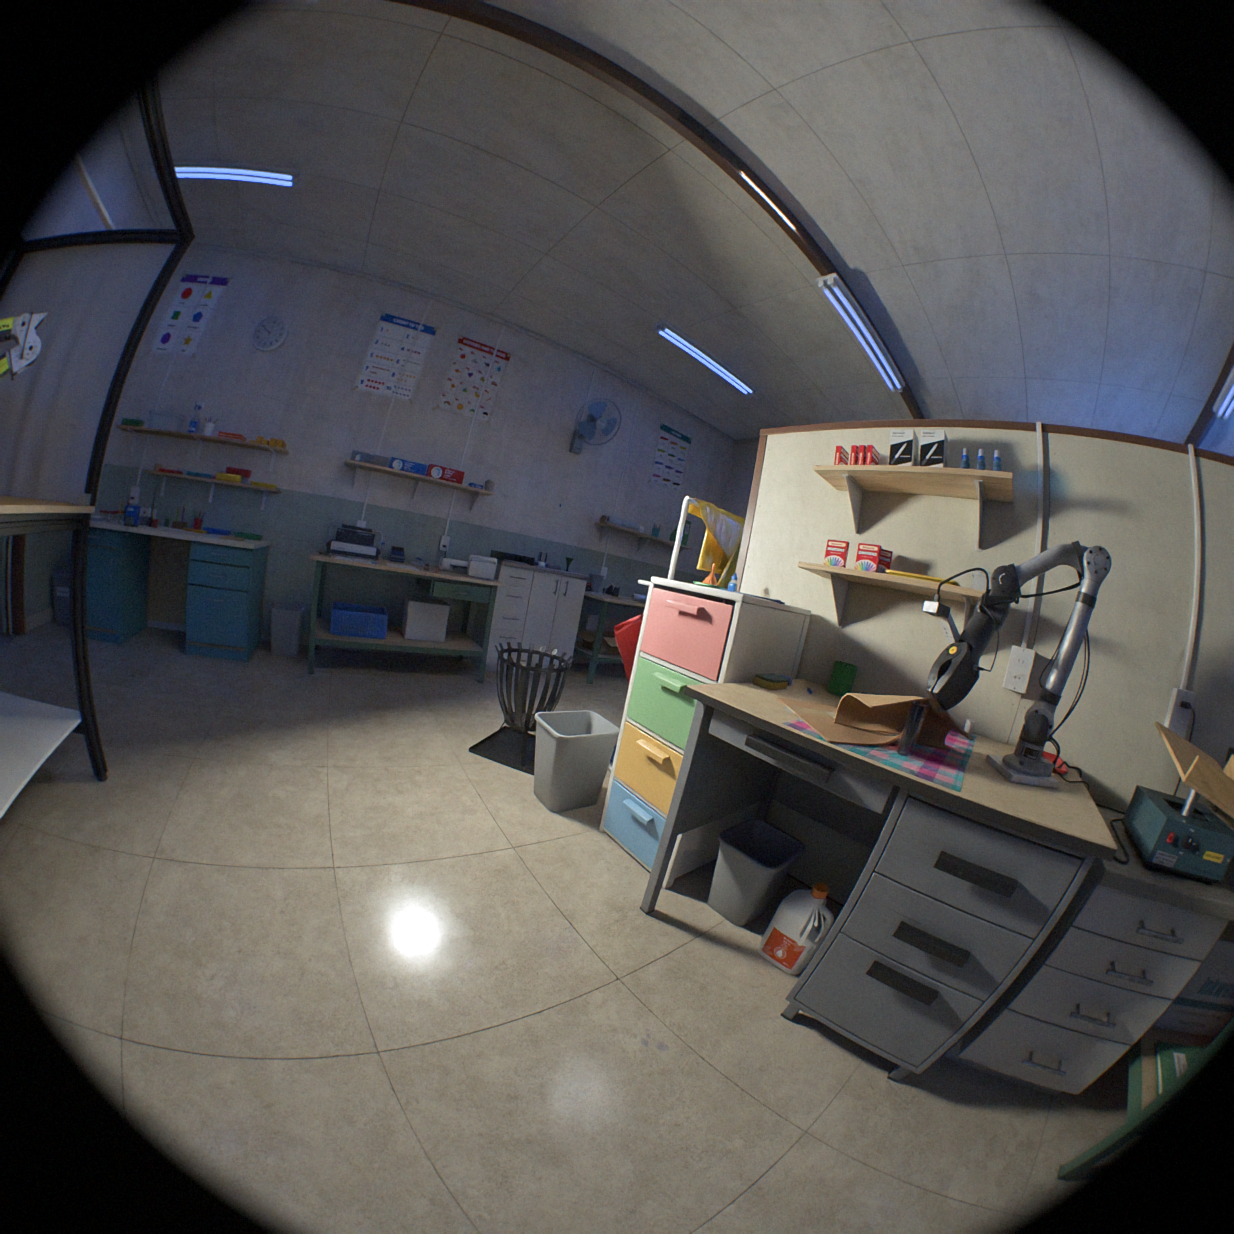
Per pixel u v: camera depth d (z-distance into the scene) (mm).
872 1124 267
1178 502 419
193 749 898
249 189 741
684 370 3440
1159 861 219
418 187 1260
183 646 1566
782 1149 258
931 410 2773
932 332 1849
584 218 1644
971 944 399
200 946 317
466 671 2998
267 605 2215
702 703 964
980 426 920
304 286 1761
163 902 331
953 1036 331
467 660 3298
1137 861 273
